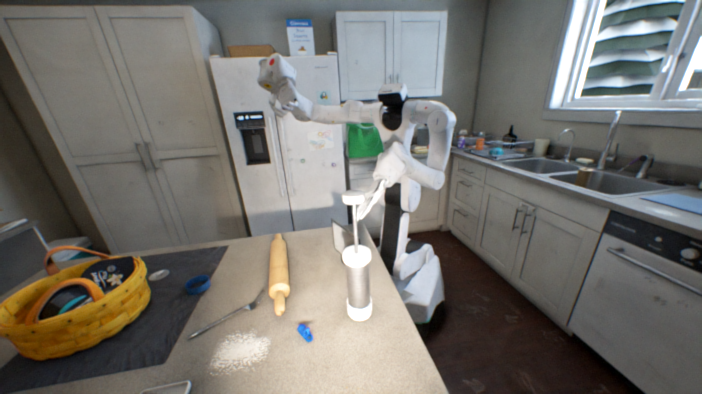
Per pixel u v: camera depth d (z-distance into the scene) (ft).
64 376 1.706
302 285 2.448
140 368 1.735
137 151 6.596
